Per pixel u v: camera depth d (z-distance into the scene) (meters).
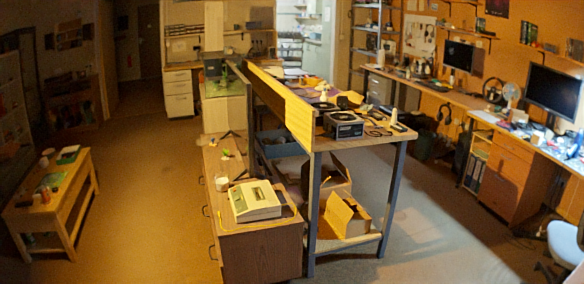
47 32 3.361
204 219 2.241
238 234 1.395
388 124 1.651
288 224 1.464
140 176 2.775
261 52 4.783
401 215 2.328
